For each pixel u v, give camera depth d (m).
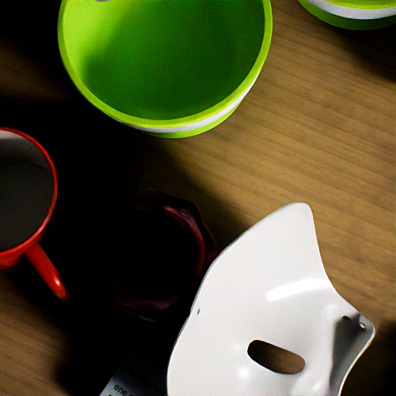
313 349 0.638
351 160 0.694
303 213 0.618
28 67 0.726
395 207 0.684
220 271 0.599
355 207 0.686
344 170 0.693
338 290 0.674
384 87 0.705
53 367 0.675
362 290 0.673
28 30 0.733
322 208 0.688
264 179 0.695
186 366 0.589
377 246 0.679
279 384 0.636
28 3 0.738
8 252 0.615
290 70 0.712
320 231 0.684
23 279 0.691
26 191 0.699
